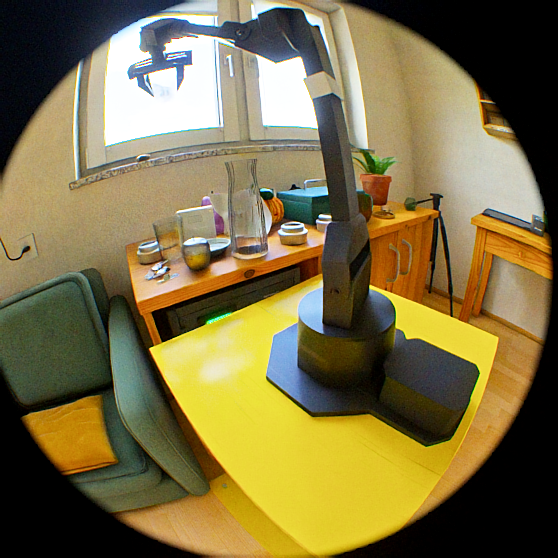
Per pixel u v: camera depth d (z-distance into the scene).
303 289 0.539
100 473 0.345
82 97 0.587
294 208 0.800
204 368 0.347
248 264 0.526
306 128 1.150
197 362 0.359
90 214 0.692
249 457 0.216
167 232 0.869
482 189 1.146
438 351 0.248
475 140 1.044
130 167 0.694
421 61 1.053
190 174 0.844
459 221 1.391
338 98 0.224
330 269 0.248
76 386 0.514
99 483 0.326
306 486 0.179
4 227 0.487
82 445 0.334
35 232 0.581
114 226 0.755
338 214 0.252
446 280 1.612
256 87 0.942
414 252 0.945
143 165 0.716
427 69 1.057
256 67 0.850
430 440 0.185
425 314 0.406
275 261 0.548
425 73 1.093
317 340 0.279
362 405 0.254
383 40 1.060
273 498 0.169
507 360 0.913
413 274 0.996
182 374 0.336
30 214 0.550
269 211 0.706
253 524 0.518
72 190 0.626
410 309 0.427
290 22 0.169
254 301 0.656
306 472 0.194
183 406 0.282
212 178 0.892
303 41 0.178
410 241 0.899
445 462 0.158
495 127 0.740
